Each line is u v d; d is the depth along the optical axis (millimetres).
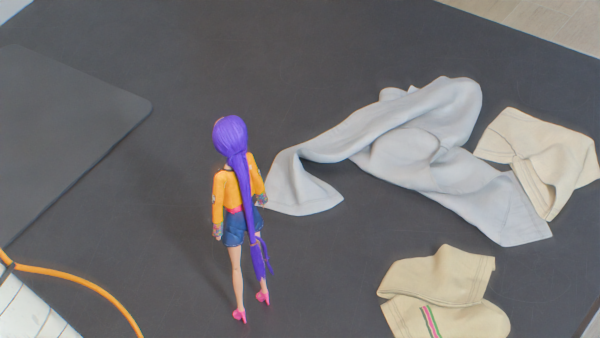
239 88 2024
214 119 1969
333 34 2127
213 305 1696
